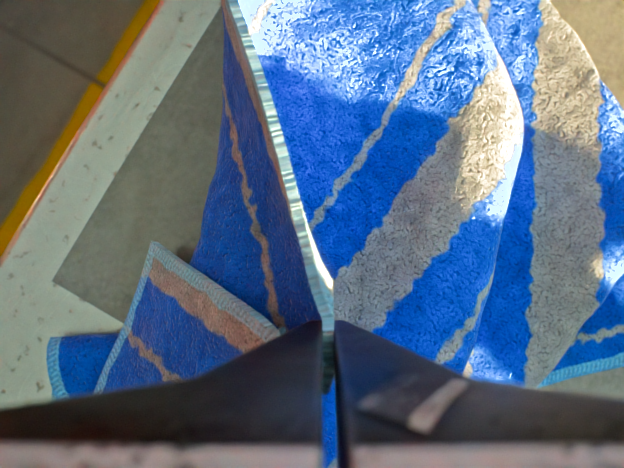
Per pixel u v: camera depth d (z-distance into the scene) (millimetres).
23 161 952
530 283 153
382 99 143
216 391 56
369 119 146
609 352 160
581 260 148
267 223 119
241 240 124
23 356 160
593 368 161
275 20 149
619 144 150
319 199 150
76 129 959
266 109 101
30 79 961
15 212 946
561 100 156
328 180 150
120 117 165
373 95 144
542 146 158
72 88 963
